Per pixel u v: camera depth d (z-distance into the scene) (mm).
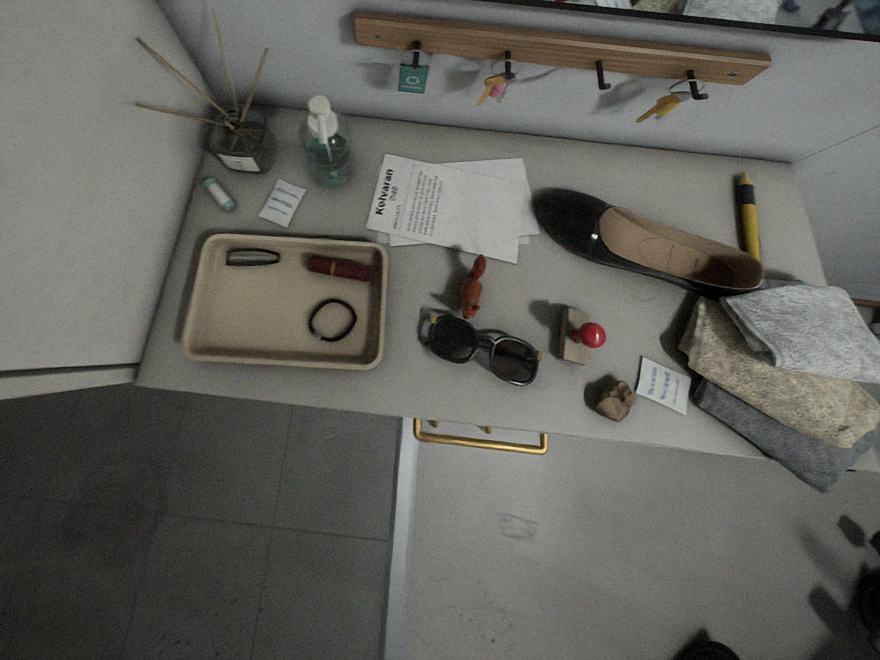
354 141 608
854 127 526
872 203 717
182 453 1206
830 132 541
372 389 487
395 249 550
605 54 430
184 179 551
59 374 370
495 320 520
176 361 492
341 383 489
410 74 467
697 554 1153
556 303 530
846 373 433
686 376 500
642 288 541
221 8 452
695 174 605
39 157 321
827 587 1134
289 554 1126
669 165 609
